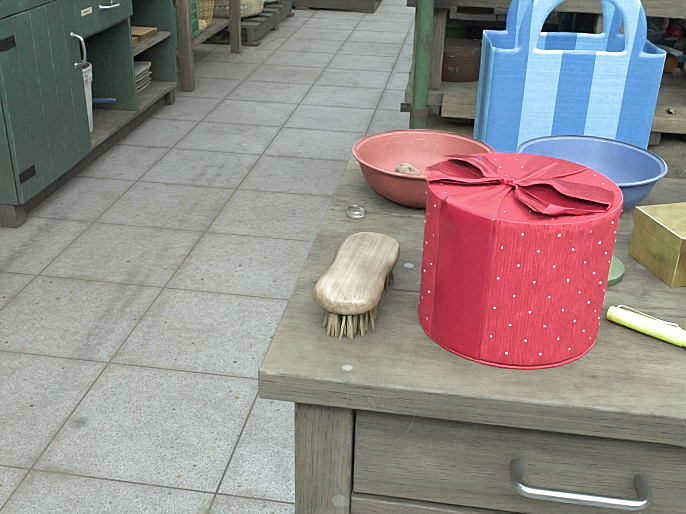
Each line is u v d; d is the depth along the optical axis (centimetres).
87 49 351.3
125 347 210.0
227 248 263.5
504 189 63.5
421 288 69.3
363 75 472.5
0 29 245.8
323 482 70.7
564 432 61.5
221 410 187.4
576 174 67.6
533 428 61.8
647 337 69.0
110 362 203.8
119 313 225.3
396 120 394.3
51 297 232.4
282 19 611.2
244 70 476.8
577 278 61.4
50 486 163.9
